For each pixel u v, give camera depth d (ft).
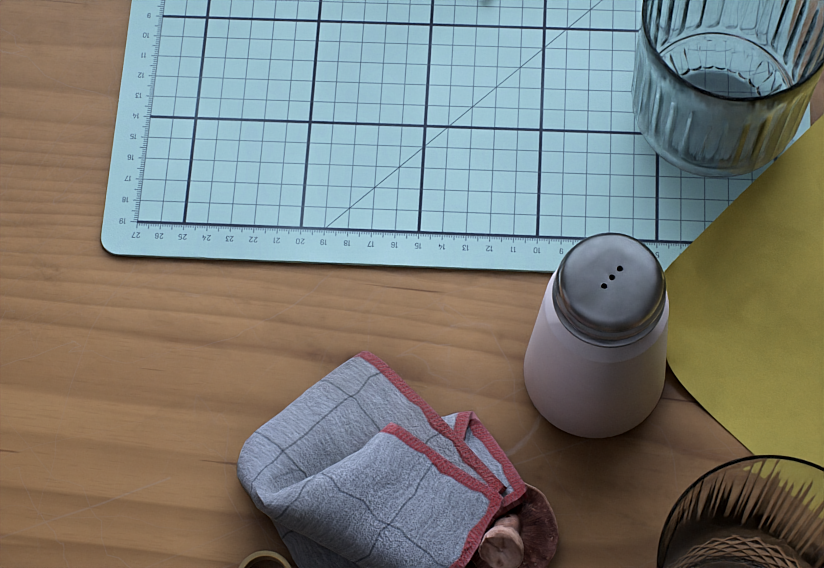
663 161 2.435
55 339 2.379
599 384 2.114
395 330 2.367
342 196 2.433
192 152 2.465
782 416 2.302
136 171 2.458
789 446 2.287
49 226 2.441
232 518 2.280
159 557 2.265
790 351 2.333
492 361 2.346
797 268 2.367
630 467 2.286
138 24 2.543
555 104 2.472
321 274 2.400
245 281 2.400
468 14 2.530
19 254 2.427
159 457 2.314
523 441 2.304
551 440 2.303
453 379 2.339
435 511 2.199
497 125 2.464
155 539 2.274
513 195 2.424
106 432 2.329
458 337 2.360
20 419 2.340
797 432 2.293
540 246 2.395
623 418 2.230
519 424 2.313
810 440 2.289
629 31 2.510
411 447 2.220
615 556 2.245
